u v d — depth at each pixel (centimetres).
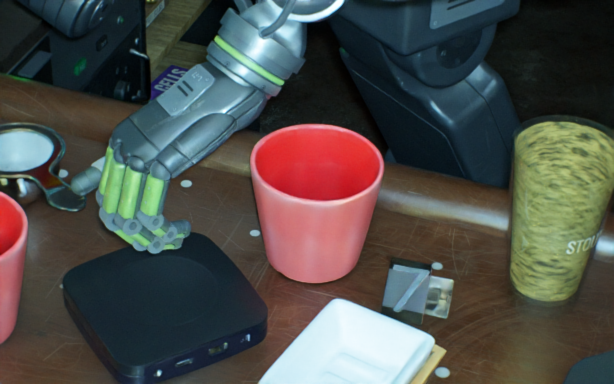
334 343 103.3
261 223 112.0
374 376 101.3
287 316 109.7
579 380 94.0
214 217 119.5
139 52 213.5
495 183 167.9
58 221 118.1
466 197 119.9
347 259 112.1
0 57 170.7
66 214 118.9
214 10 275.9
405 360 102.0
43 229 117.2
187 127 96.4
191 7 239.5
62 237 116.4
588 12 371.1
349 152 114.3
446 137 159.9
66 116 128.3
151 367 101.2
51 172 116.6
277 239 110.6
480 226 119.2
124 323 103.6
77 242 116.0
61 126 128.4
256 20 95.9
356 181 114.7
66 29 142.0
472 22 143.2
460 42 146.9
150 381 102.0
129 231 98.2
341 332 103.9
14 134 121.4
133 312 104.6
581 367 95.5
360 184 114.3
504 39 357.8
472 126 158.9
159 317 104.3
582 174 109.3
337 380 100.6
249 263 114.7
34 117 129.0
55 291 110.9
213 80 96.9
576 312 111.6
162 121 96.8
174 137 96.2
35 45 182.1
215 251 111.1
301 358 100.1
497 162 165.9
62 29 142.5
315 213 106.6
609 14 370.8
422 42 139.8
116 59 209.4
